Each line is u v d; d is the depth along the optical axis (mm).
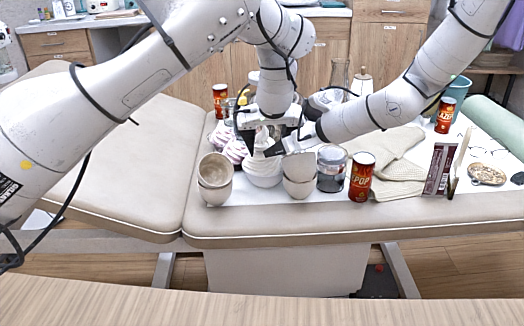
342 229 819
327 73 2309
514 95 2761
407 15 2093
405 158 1039
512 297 1369
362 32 2148
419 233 838
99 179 825
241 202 885
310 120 1255
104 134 308
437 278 1478
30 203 307
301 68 2285
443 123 1147
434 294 1408
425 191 869
